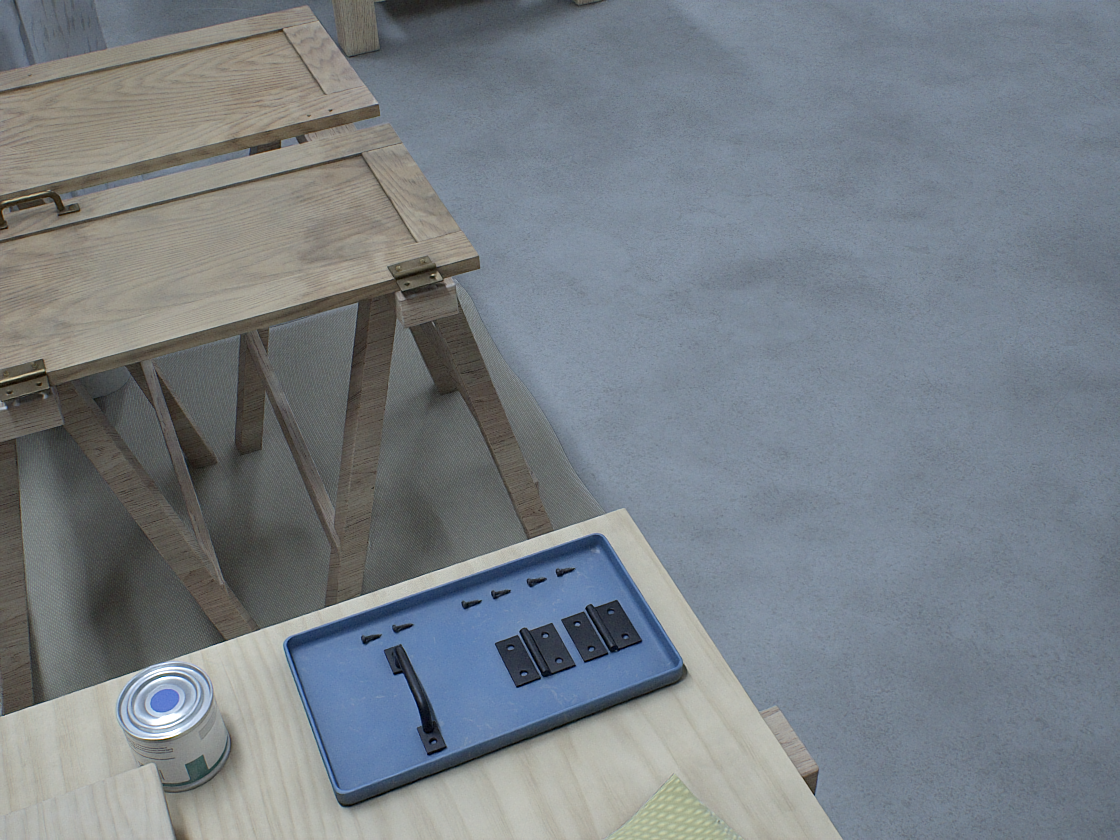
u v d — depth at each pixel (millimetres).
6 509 1636
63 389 1565
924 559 2219
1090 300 2709
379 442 1810
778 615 2142
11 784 1091
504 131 3258
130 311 1554
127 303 1565
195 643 2134
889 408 2491
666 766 1086
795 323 2683
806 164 3110
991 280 2767
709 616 2145
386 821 1057
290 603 2189
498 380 2579
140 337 1510
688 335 2665
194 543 1822
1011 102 3288
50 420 1491
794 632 2116
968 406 2489
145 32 3699
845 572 2204
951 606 2145
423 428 2487
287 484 2390
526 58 3525
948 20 3612
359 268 1594
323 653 1176
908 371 2566
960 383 2536
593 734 1110
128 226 1682
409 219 1666
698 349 2632
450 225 1654
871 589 2176
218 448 2464
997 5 3668
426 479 2389
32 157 1810
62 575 2248
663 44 3560
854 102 3310
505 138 3234
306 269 1604
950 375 2554
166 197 1719
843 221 2938
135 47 2024
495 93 3395
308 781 1085
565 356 2629
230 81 1949
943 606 2146
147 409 2549
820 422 2469
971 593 2163
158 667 1087
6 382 1450
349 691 1145
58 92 1940
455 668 1160
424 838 1045
